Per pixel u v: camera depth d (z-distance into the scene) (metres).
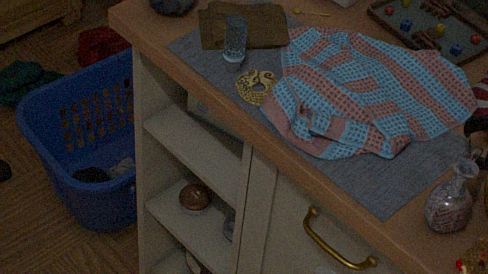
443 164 1.126
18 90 2.311
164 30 1.279
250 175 1.298
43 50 2.536
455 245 1.031
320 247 1.254
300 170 1.108
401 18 1.344
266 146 1.144
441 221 1.002
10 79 2.280
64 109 2.364
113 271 1.993
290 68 1.232
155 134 1.499
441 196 0.999
